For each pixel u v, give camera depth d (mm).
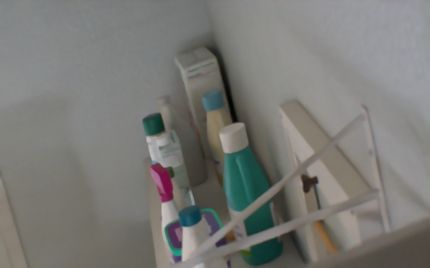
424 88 821
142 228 3417
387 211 1106
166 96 2921
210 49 3317
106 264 3428
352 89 1141
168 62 3309
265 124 2281
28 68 3255
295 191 2007
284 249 2267
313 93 1445
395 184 1033
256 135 2597
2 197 3320
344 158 1298
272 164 2356
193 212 1825
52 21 3233
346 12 1064
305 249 2090
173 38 3294
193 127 3212
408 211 1000
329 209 1106
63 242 3393
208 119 2751
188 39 3301
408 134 920
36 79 3266
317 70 1357
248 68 2350
